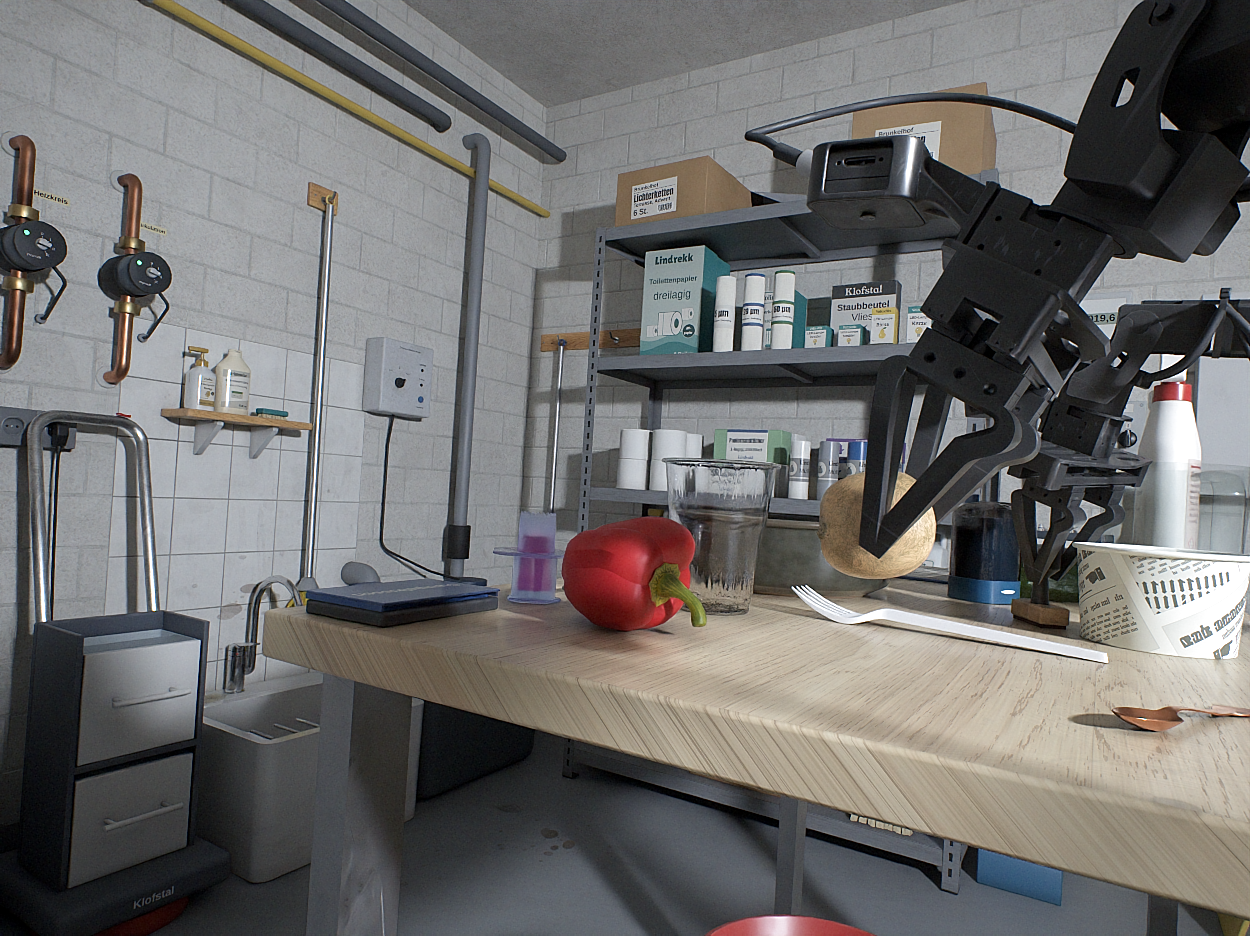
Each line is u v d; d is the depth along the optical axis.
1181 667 0.498
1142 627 0.548
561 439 3.179
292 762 1.811
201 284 2.082
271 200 2.244
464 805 2.264
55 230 1.646
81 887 1.508
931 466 0.292
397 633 0.452
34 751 1.562
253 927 1.598
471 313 2.821
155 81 1.961
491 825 2.143
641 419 2.985
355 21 2.307
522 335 3.227
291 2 2.270
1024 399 0.340
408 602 0.483
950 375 0.280
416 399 2.628
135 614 1.742
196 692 1.695
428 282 2.772
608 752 2.500
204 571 2.124
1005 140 2.361
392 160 2.611
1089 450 0.615
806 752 0.312
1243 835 0.240
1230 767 0.296
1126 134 0.268
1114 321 2.129
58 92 1.783
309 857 1.866
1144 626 0.547
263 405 2.251
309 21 2.322
